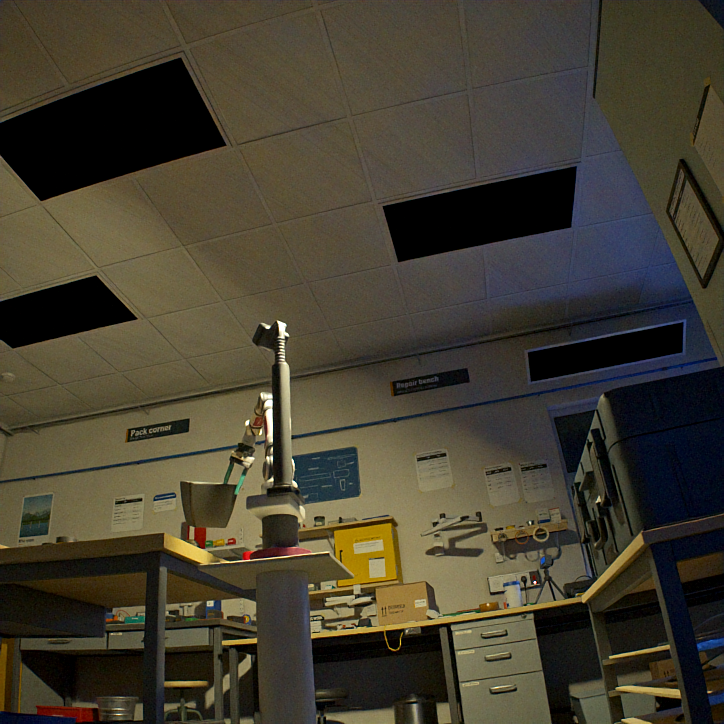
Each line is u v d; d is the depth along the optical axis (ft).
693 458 2.996
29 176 9.542
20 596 6.081
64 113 8.598
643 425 3.142
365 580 12.274
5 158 9.137
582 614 11.555
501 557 12.617
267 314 13.825
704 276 5.335
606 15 6.341
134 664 13.108
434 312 14.391
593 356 13.882
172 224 11.020
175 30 7.743
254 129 9.382
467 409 14.606
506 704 9.114
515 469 13.601
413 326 14.838
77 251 11.340
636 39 5.700
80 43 7.686
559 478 13.267
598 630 4.386
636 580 2.914
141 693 12.724
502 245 12.457
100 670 13.174
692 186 5.184
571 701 10.346
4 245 10.922
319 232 11.629
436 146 10.037
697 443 3.029
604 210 11.755
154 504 15.130
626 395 3.255
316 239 11.794
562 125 9.825
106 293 12.504
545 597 12.068
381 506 13.860
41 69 7.927
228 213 10.938
